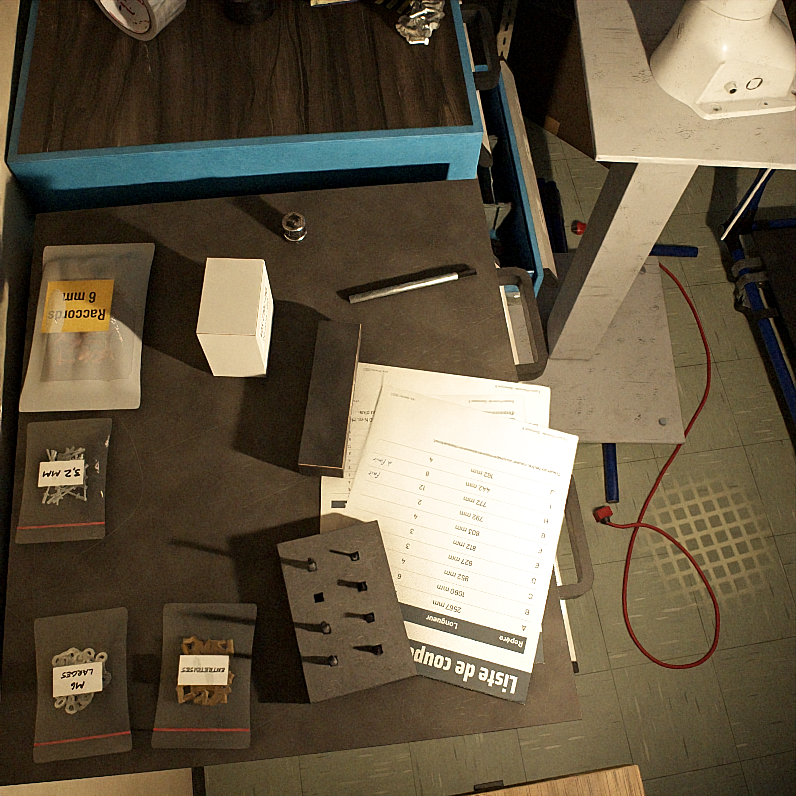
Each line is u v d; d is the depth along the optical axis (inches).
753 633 68.26
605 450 73.95
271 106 38.35
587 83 44.59
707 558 70.83
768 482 73.92
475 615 30.09
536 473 32.44
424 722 28.55
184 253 36.26
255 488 31.90
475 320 35.29
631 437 72.50
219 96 38.53
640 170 50.48
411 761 63.44
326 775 62.83
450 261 36.50
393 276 36.08
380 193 37.94
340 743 28.18
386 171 40.11
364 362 34.30
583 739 64.46
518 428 33.22
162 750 27.88
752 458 74.85
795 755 64.28
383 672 28.34
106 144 37.15
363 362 34.30
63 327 32.47
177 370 33.88
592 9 47.03
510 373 34.30
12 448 33.89
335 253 36.49
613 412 73.45
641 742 64.46
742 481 73.89
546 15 78.12
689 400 77.10
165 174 38.62
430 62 39.84
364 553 30.05
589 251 61.44
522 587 30.56
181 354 34.19
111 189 39.19
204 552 30.80
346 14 41.06
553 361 75.39
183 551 30.78
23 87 38.55
